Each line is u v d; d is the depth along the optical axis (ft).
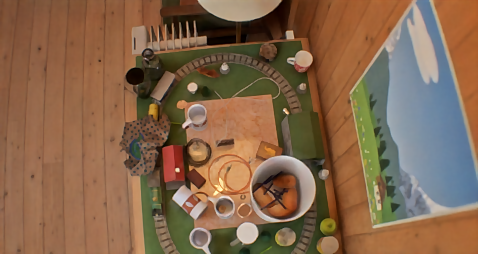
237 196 6.105
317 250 5.904
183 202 5.822
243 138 6.352
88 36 9.459
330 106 5.988
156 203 5.778
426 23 2.902
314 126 5.945
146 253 5.856
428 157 3.109
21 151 8.653
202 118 6.405
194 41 7.298
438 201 2.989
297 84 6.622
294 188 5.920
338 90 5.490
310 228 5.982
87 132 8.801
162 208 5.891
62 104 8.975
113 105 8.982
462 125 2.576
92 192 8.439
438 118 2.896
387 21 3.627
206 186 6.139
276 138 6.359
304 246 5.907
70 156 8.646
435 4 2.742
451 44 2.608
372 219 4.555
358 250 5.180
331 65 5.697
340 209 5.943
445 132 2.811
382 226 4.251
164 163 5.961
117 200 8.405
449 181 2.805
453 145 2.714
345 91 5.189
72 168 8.573
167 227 5.959
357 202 5.102
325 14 5.674
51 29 9.513
